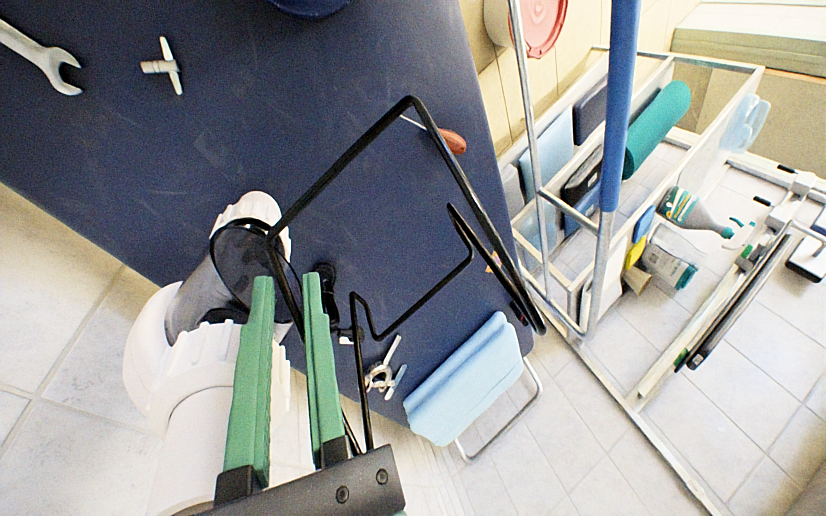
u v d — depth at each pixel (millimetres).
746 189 997
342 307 475
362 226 418
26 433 192
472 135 434
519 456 993
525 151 1368
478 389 745
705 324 862
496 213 553
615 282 985
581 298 893
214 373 134
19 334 217
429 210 467
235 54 246
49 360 232
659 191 818
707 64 970
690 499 690
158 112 234
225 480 76
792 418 643
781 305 771
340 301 466
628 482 789
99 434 245
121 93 213
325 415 104
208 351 138
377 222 428
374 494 82
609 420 900
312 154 332
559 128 1308
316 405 107
